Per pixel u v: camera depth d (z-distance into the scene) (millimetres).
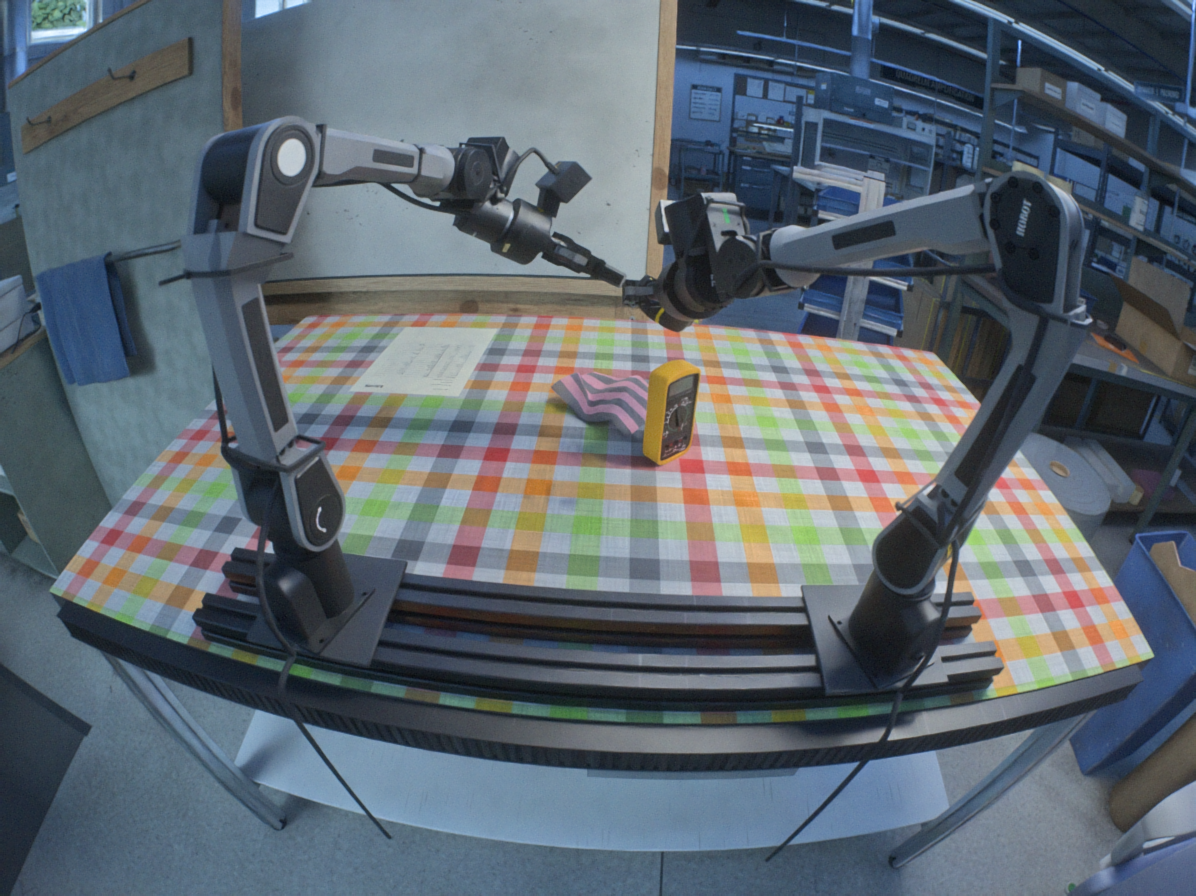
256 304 347
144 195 1030
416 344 1143
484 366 1062
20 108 815
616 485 778
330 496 450
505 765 1027
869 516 732
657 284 649
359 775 968
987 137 1688
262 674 493
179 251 1121
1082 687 457
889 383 1081
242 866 893
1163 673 805
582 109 1160
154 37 788
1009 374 315
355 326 1232
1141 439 2559
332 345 1145
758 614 543
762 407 968
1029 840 908
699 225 527
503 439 861
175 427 1434
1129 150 1395
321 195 1301
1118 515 2032
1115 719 949
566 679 479
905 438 905
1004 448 333
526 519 715
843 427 925
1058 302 255
